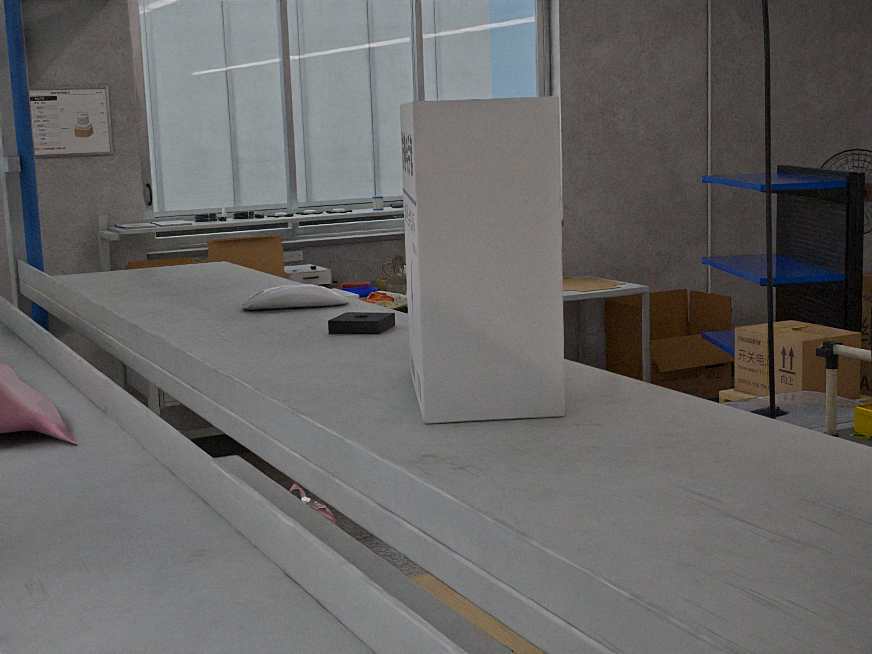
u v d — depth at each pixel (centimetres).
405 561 487.1
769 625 47.1
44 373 100.8
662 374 714.9
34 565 56.5
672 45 742.4
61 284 137.7
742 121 772.7
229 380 84.5
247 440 82.3
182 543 58.7
